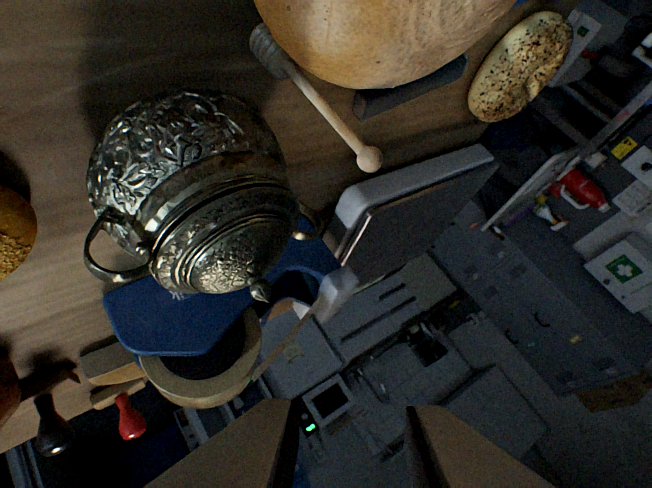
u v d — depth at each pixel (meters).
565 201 2.343
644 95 1.389
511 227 2.370
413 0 0.122
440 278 3.341
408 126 0.391
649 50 1.332
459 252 2.653
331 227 0.445
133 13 0.171
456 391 3.327
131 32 0.177
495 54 0.356
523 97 0.409
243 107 0.196
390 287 3.157
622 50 1.876
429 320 3.375
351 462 2.846
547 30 0.341
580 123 2.132
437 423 0.082
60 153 0.204
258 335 0.345
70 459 3.220
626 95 1.925
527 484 0.063
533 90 0.413
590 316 2.109
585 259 2.368
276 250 0.199
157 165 0.170
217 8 0.190
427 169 0.449
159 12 0.177
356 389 3.157
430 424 0.082
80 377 0.426
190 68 0.207
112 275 0.161
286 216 0.201
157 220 0.173
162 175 0.170
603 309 2.164
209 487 0.061
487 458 0.070
